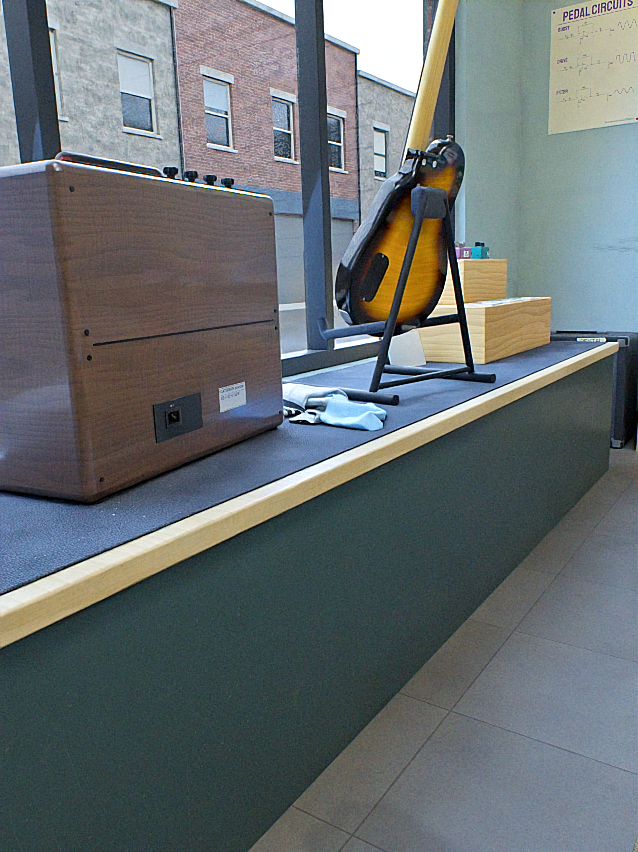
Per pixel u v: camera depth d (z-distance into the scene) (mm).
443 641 1338
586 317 2989
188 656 752
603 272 2917
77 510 787
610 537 1840
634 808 917
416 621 1229
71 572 627
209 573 769
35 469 814
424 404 1350
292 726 931
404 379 1444
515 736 1068
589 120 2838
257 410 1099
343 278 1400
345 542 1005
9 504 819
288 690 916
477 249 2218
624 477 2359
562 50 2847
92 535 706
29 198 737
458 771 997
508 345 2044
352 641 1046
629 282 2868
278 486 864
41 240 741
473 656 1294
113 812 682
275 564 869
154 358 871
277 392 1152
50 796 619
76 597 611
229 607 802
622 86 2749
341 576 1004
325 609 975
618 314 2914
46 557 653
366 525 1052
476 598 1468
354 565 1032
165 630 720
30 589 594
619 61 2739
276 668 889
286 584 892
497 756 1025
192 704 764
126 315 822
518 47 2901
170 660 730
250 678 846
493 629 1389
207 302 964
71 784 637
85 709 644
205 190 947
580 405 2057
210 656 782
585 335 2761
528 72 2939
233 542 799
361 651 1072
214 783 806
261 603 852
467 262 2045
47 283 749
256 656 852
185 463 949
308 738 966
